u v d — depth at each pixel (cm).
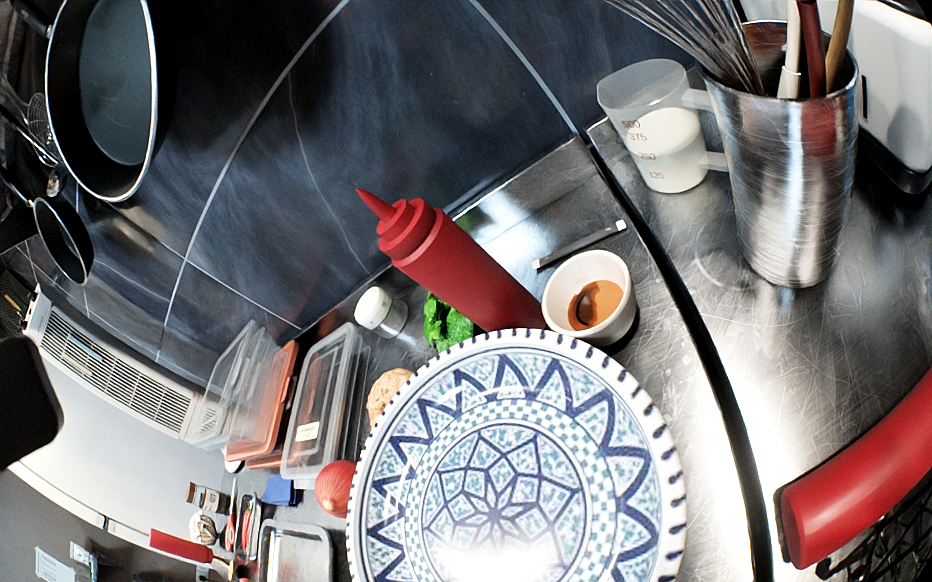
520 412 26.0
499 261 41.5
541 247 37.6
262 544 41.3
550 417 23.9
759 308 17.6
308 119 33.3
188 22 21.2
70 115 18.2
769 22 8.8
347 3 23.8
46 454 44.0
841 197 8.8
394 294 53.3
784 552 8.1
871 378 8.4
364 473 29.7
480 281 25.7
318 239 47.0
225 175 37.6
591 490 18.6
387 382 39.4
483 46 28.0
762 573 19.3
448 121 34.5
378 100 32.4
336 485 29.7
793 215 11.7
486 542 21.4
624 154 34.6
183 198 39.5
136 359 57.4
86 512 48.2
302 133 34.6
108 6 11.8
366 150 36.9
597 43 26.7
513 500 22.3
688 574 11.9
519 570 18.2
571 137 34.1
